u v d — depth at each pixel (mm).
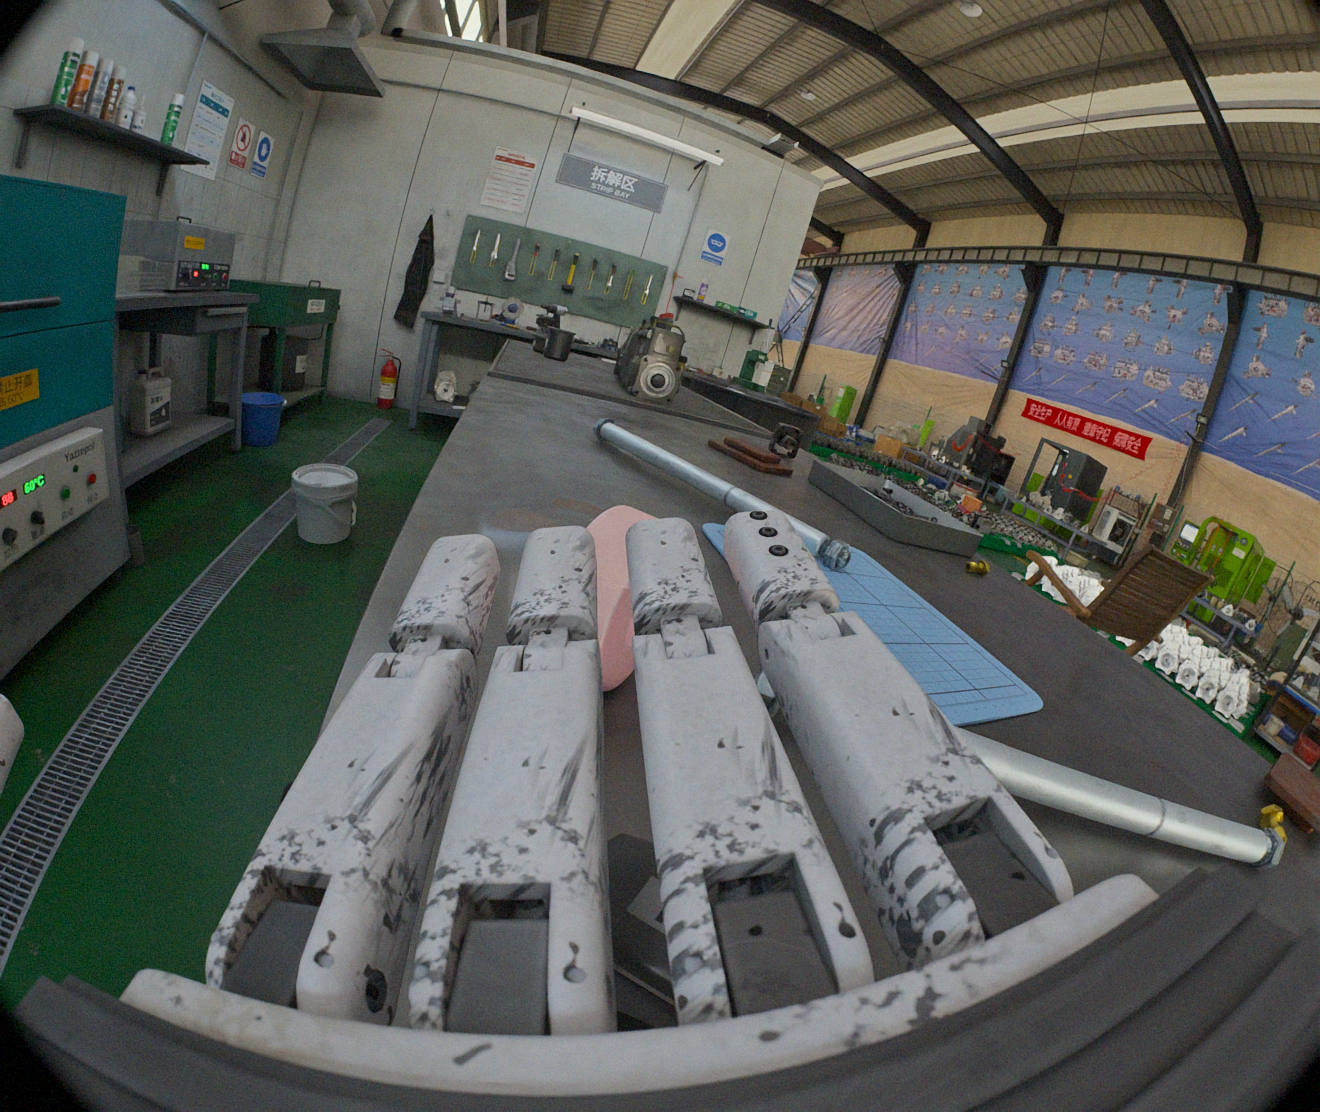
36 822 393
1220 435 7063
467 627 74
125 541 1004
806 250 20494
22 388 520
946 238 15117
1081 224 10132
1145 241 8412
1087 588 3406
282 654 1091
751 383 3798
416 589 78
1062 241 10788
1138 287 8730
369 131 2695
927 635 320
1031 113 7674
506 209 3306
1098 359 9951
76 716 611
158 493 1474
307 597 1334
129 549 1053
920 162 12302
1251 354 6251
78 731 597
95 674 723
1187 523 6990
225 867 570
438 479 340
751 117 12749
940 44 7041
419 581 80
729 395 1830
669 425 863
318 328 3230
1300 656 1996
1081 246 10225
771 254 4055
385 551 1733
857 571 405
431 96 2719
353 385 3516
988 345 13384
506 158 3122
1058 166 8699
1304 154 3293
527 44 7431
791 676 62
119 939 349
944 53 7232
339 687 145
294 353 2743
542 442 516
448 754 56
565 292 3722
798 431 888
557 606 75
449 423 3649
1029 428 11999
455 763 58
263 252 2581
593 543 96
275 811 719
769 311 4287
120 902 399
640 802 144
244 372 2819
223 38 1200
